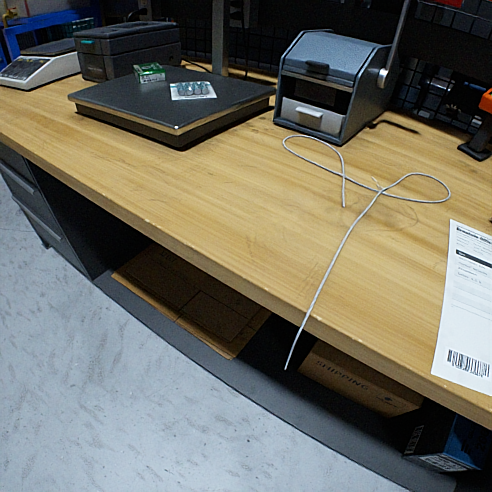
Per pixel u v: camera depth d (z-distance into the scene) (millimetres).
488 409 233
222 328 1042
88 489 770
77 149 514
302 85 513
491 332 292
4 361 1045
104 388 1027
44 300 1266
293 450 916
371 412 883
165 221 389
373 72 481
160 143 531
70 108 658
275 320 1116
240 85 624
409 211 432
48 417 922
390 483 824
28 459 804
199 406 1013
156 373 1088
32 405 943
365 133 610
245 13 728
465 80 2737
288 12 706
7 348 1086
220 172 471
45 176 790
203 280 1178
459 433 625
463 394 245
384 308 314
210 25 1269
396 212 428
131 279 1171
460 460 578
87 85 786
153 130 513
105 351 1131
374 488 816
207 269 375
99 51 691
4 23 887
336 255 359
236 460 887
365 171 500
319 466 877
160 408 997
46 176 792
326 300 318
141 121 500
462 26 2367
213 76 668
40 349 1104
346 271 347
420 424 814
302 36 488
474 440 608
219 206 414
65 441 872
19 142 539
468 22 2301
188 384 1068
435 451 633
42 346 1114
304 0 658
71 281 1350
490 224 427
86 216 999
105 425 933
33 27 907
